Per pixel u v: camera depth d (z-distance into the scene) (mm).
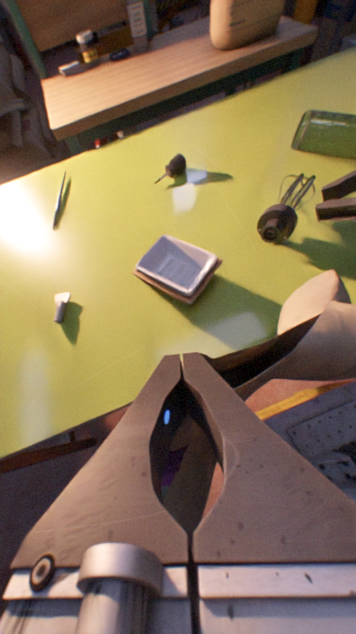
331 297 237
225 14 589
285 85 610
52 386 329
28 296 416
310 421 532
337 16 1705
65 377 332
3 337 383
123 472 63
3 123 1150
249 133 536
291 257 362
